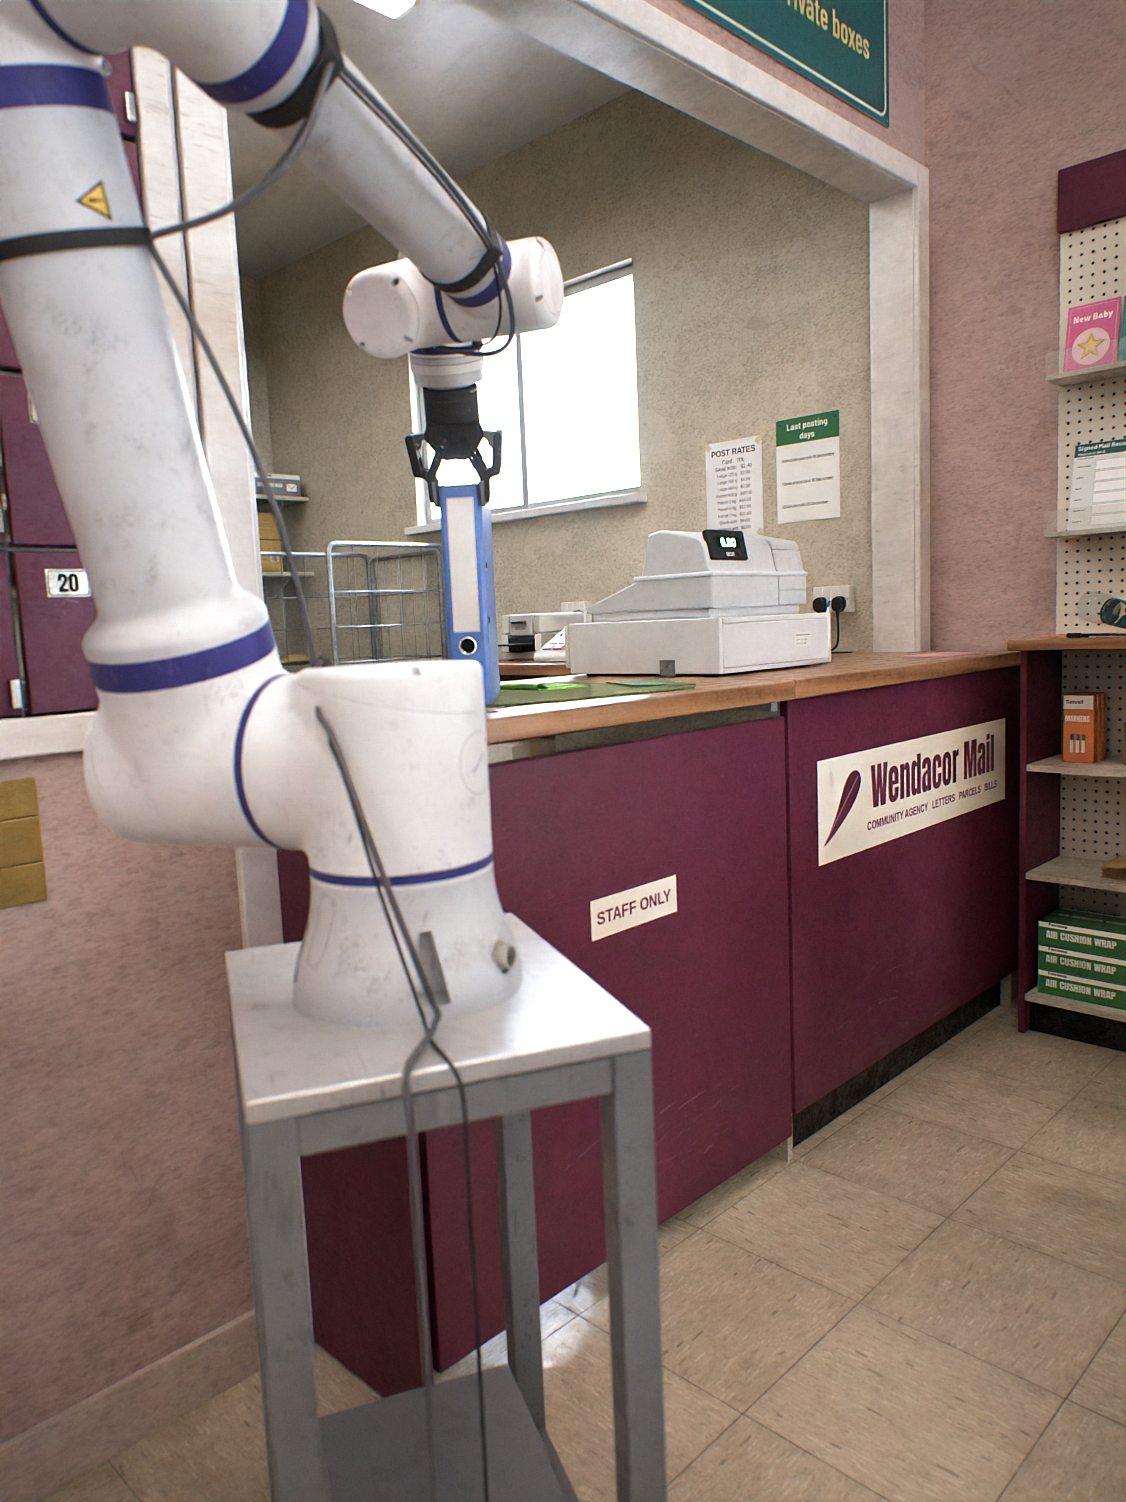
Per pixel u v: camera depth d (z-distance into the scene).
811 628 2.263
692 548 2.093
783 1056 1.952
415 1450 1.022
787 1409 1.388
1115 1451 1.297
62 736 1.263
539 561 3.878
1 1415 1.269
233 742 0.882
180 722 0.885
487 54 3.100
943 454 2.778
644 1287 0.837
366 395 4.495
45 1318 1.300
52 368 0.801
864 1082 2.256
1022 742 2.486
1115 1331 1.509
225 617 0.890
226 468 1.393
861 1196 1.884
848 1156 2.023
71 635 1.271
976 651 2.676
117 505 0.837
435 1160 1.369
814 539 3.073
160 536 0.854
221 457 1.387
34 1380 1.294
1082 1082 2.290
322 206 4.155
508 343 1.250
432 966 0.869
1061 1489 1.245
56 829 1.279
